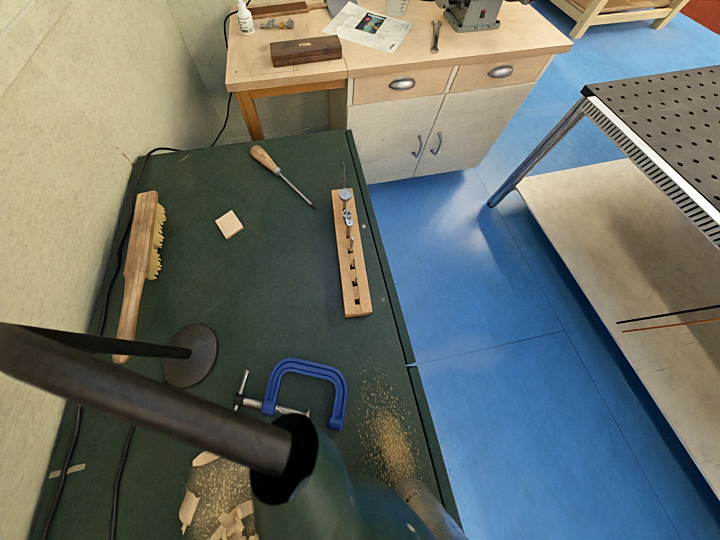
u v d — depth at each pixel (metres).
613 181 1.427
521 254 1.446
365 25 1.068
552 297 1.330
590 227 1.287
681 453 1.031
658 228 1.284
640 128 0.844
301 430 0.155
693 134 0.830
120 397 0.117
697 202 0.706
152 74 0.914
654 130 0.839
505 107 1.256
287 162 0.731
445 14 1.091
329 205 0.660
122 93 0.741
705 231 0.702
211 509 0.393
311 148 0.757
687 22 2.715
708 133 0.832
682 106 0.897
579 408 1.102
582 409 1.101
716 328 1.058
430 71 1.019
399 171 1.532
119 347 0.318
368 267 0.580
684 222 1.300
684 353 1.014
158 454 0.424
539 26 1.064
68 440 0.433
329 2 1.123
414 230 1.520
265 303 0.541
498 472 1.004
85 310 0.532
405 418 0.447
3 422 0.378
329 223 0.635
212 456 0.421
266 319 0.526
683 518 0.942
